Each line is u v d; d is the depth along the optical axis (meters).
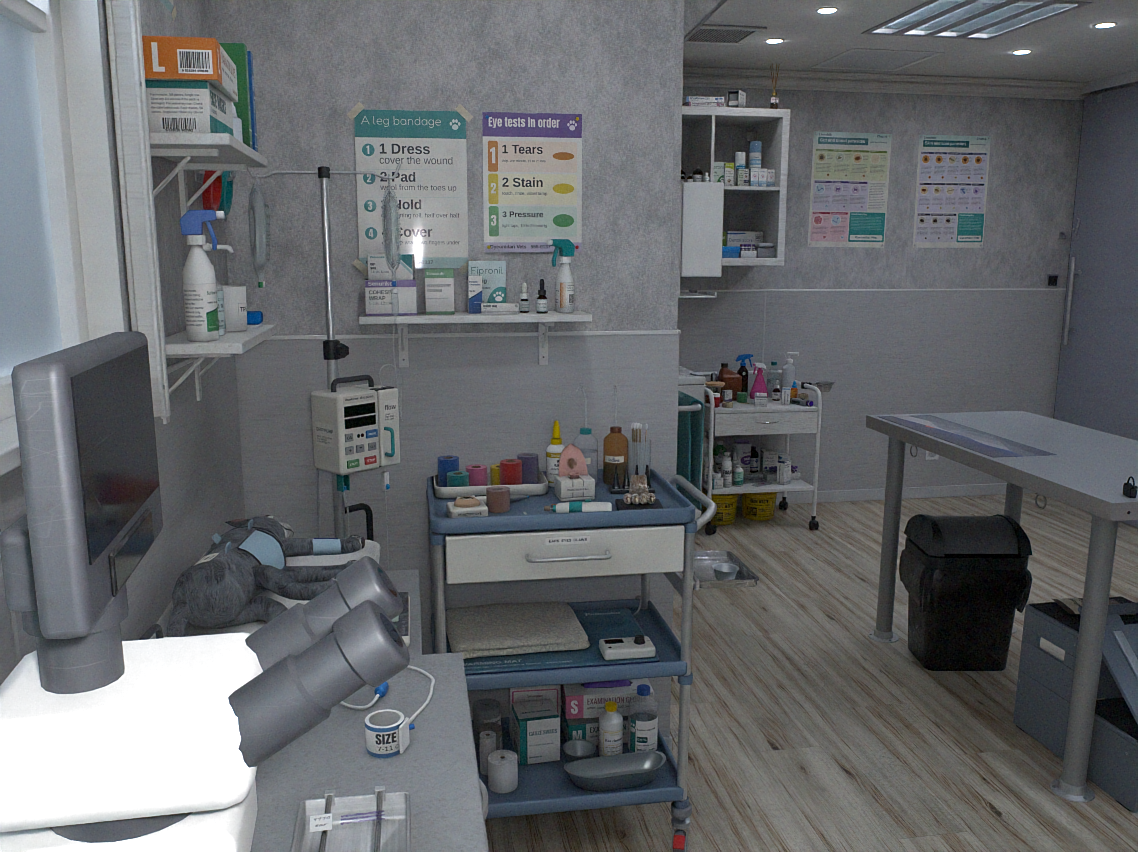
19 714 0.377
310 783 0.982
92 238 1.409
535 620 2.341
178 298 1.791
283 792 0.966
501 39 2.280
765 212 4.936
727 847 2.312
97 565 0.354
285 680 0.388
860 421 5.457
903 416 3.471
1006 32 4.030
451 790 0.970
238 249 2.277
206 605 1.455
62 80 1.347
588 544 2.077
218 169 1.823
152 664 0.425
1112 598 2.874
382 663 0.390
